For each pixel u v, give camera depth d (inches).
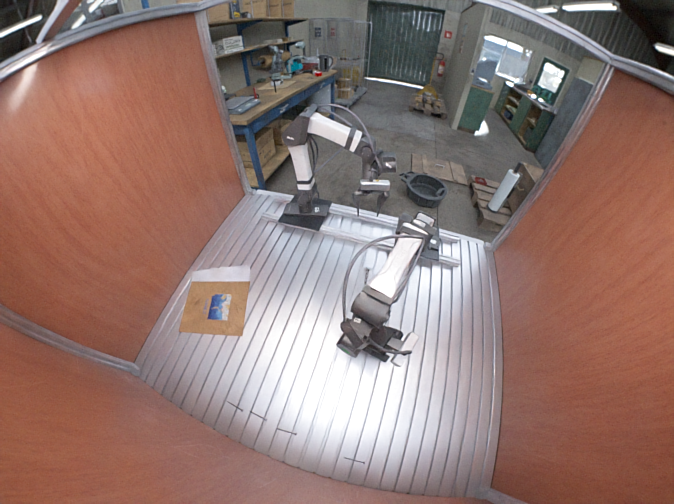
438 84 201.54
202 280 31.70
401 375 24.52
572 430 10.05
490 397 21.94
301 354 26.04
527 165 69.84
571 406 11.46
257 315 28.89
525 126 136.36
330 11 119.39
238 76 76.48
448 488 15.80
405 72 212.37
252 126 60.00
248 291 30.90
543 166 118.46
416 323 28.57
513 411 18.68
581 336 13.46
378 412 21.94
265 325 28.11
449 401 22.23
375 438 20.46
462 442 19.24
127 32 11.01
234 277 32.25
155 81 17.31
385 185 25.61
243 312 28.94
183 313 28.17
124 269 20.93
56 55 6.02
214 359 24.90
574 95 79.27
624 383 7.32
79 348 14.22
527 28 114.64
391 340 20.60
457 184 96.40
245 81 81.74
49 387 6.59
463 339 26.94
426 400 22.53
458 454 18.20
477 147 124.94
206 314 28.39
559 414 12.34
